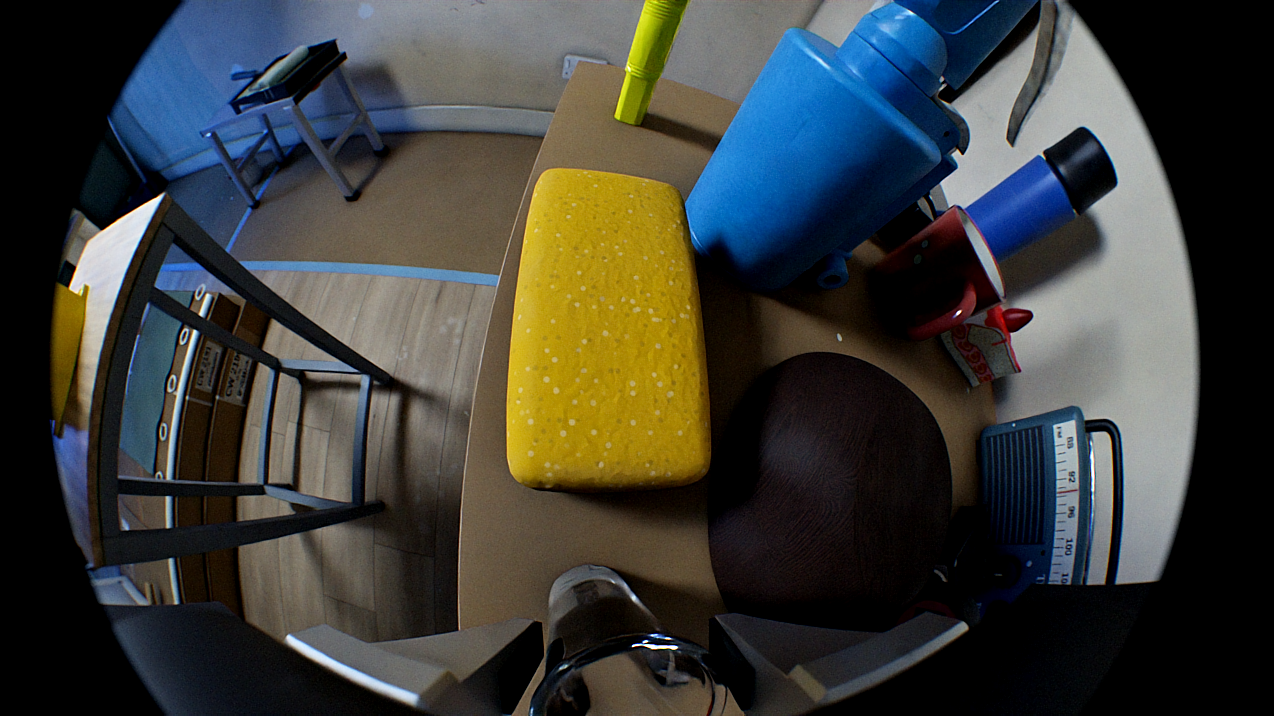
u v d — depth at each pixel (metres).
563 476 0.089
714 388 0.155
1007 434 0.176
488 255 0.957
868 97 0.064
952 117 0.069
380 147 0.929
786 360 0.167
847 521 0.099
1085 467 0.085
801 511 0.109
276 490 0.507
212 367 0.472
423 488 0.740
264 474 0.509
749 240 0.145
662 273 0.113
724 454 0.143
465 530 0.113
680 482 0.100
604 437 0.093
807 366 0.151
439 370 0.833
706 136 0.216
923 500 0.110
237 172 0.564
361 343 0.790
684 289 0.114
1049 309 0.182
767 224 0.131
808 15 0.546
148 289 0.089
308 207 0.835
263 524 0.264
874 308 0.208
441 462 0.771
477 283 0.924
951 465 0.194
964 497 0.191
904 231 0.215
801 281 0.192
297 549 0.570
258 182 0.785
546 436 0.090
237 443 0.568
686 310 0.111
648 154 0.193
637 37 0.135
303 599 0.525
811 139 0.089
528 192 0.163
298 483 0.629
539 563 0.117
